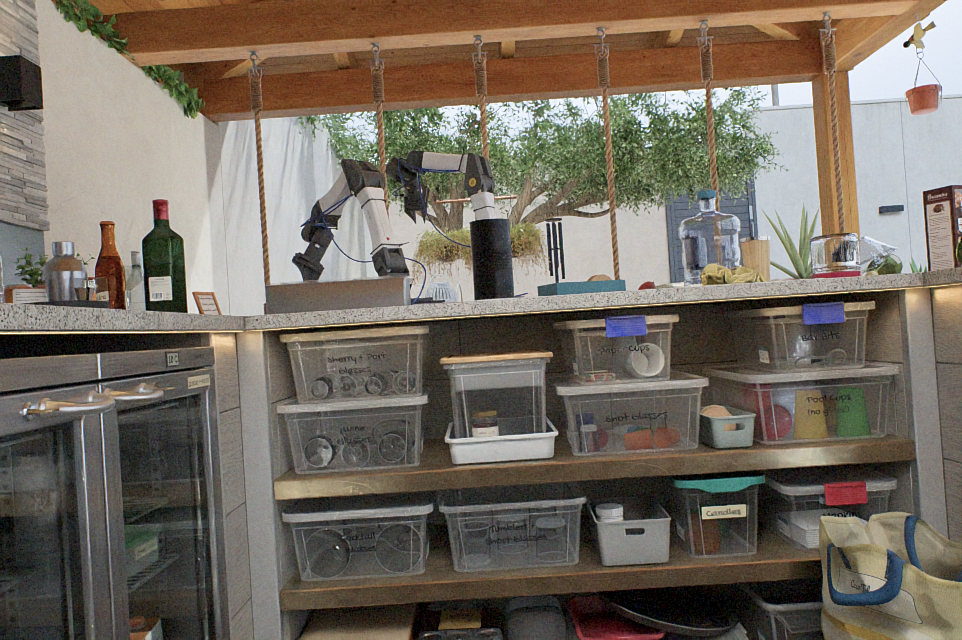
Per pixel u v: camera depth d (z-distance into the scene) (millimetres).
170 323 1258
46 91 2461
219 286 3947
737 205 10315
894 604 1341
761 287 1631
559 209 8518
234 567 1568
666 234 10359
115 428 1096
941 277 1563
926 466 1651
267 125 5058
